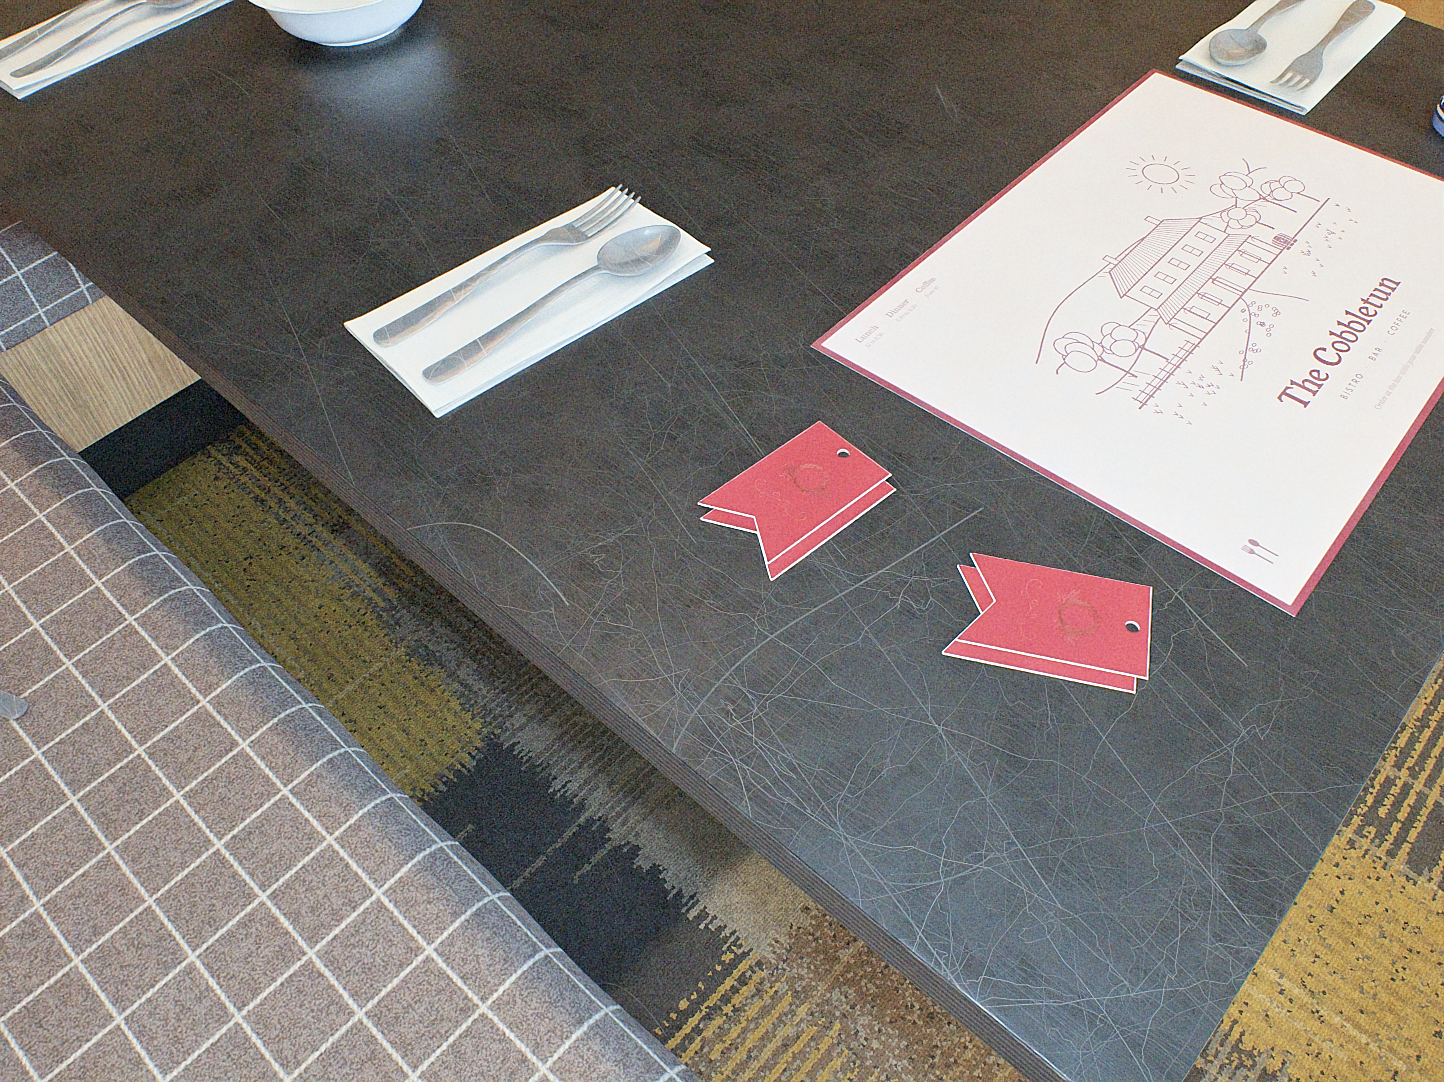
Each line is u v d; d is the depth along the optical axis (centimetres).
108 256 73.5
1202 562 55.4
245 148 81.3
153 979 73.5
